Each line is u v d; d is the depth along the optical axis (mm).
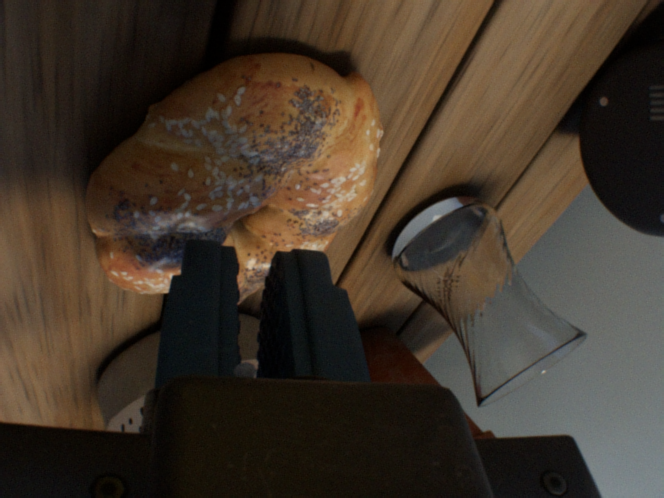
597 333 415
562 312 440
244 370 58
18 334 188
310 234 174
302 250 124
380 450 52
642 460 396
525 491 76
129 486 65
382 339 361
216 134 133
